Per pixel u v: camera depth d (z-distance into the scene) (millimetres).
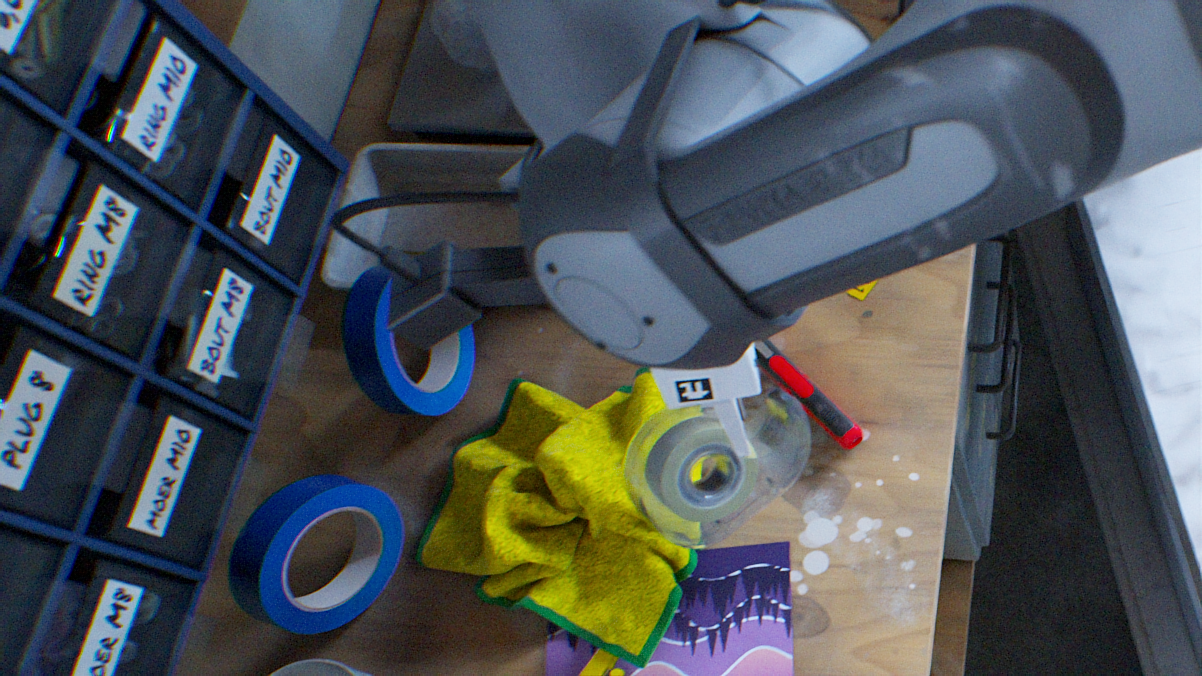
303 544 788
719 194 316
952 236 308
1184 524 882
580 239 346
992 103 269
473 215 878
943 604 1426
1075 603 1648
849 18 412
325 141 682
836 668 753
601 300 360
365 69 932
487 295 516
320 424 820
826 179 300
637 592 757
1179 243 968
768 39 389
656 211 325
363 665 757
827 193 304
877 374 829
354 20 941
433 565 775
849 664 754
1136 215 978
